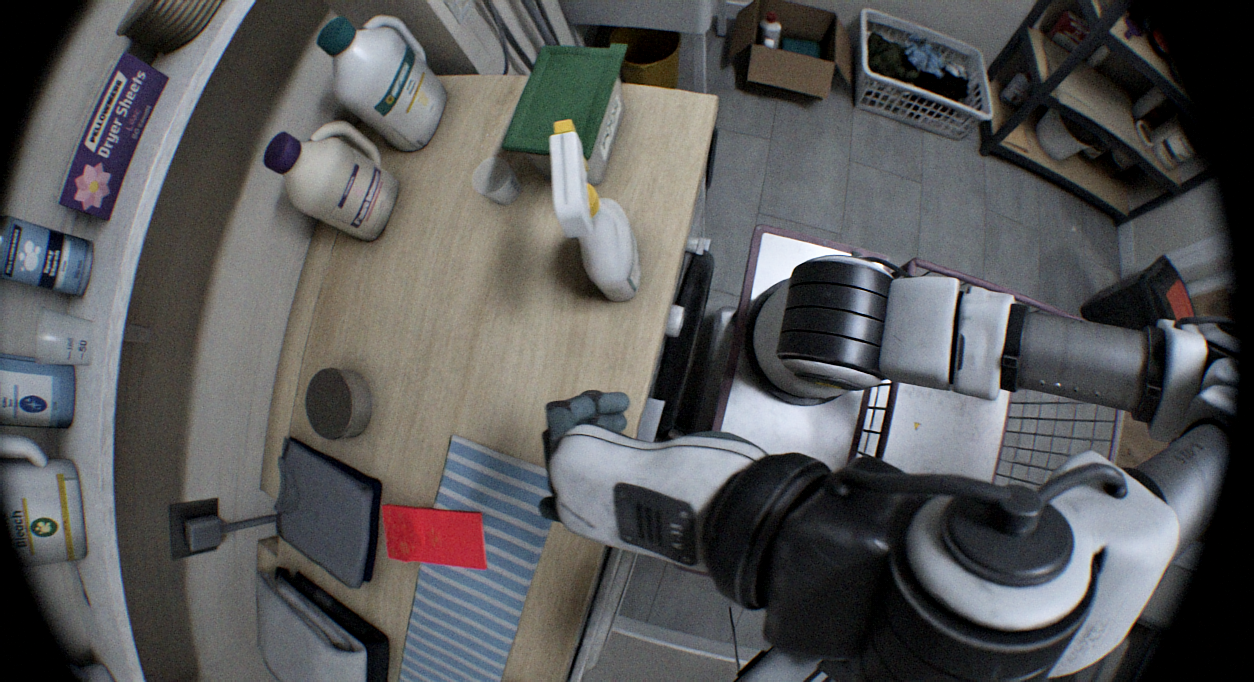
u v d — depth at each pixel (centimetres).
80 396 26.1
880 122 144.7
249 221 59.5
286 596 59.3
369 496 61.5
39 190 21.3
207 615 55.5
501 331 64.3
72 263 24.9
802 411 60.4
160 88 27.7
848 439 58.6
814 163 148.3
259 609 58.3
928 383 35.0
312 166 51.6
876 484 11.8
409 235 69.5
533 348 63.2
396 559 61.0
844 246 61.7
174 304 48.5
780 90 153.1
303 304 72.8
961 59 126.8
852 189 144.6
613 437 20.9
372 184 63.6
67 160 21.6
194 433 55.2
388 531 62.0
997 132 119.4
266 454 71.5
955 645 7.1
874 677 9.8
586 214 37.2
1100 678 62.1
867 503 12.5
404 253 69.2
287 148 46.8
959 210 135.5
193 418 54.8
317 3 54.7
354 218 62.8
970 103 137.3
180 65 28.0
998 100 123.7
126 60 21.8
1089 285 118.9
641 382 59.9
